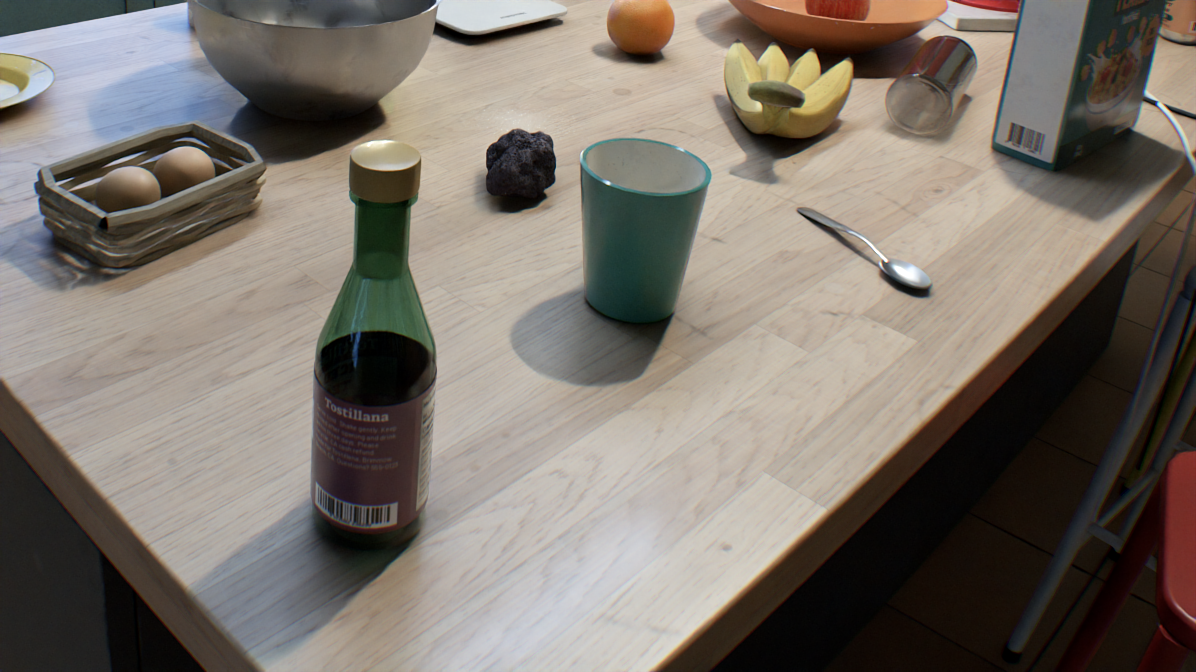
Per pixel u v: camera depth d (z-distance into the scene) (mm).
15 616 740
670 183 797
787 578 584
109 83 1112
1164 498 991
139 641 638
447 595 537
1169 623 856
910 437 668
